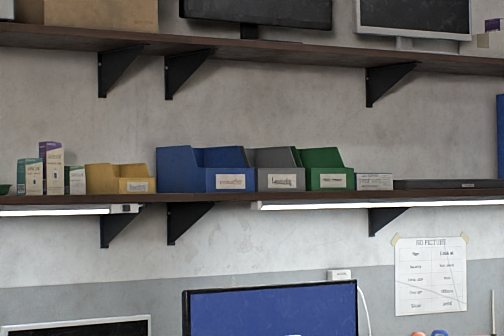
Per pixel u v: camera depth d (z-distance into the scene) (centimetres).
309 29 351.5
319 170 337.0
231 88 351.3
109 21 301.1
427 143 394.2
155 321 334.8
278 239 359.3
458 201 366.2
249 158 350.6
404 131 388.6
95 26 299.0
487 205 408.9
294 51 332.8
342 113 374.4
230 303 327.6
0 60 311.1
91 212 296.2
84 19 297.5
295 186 332.1
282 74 361.8
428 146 394.4
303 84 366.1
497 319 410.2
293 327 338.9
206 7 328.5
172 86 337.4
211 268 345.7
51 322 299.6
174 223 336.6
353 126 376.7
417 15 372.9
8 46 311.3
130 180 304.9
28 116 315.1
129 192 304.7
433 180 370.3
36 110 316.4
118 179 303.3
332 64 367.3
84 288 322.8
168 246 337.9
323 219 369.1
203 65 346.0
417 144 391.7
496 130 412.3
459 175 401.9
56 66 320.0
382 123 383.5
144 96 334.8
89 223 324.2
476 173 406.4
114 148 329.1
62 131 320.4
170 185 328.1
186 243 341.2
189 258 341.6
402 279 386.2
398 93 387.6
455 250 399.6
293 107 363.8
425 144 393.6
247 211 353.3
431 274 393.3
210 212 346.0
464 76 404.5
